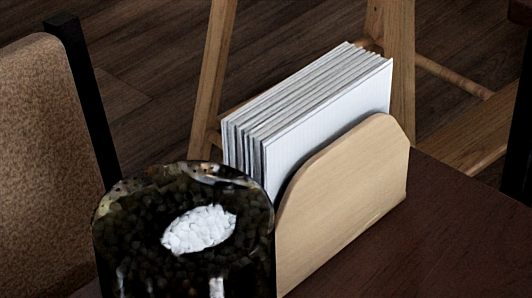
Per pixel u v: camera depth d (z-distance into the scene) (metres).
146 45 2.278
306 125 0.596
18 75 0.700
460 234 0.691
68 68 0.732
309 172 0.600
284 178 0.604
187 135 2.006
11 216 0.732
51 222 0.762
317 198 0.622
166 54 2.247
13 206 0.731
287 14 2.379
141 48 2.268
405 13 1.282
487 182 1.877
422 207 0.714
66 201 0.767
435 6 2.399
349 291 0.650
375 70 0.631
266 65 2.206
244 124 0.590
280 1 2.429
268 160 0.581
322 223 0.642
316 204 0.625
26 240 0.749
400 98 1.339
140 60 2.228
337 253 0.678
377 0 1.903
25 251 0.752
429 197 0.722
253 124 0.590
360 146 0.634
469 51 2.239
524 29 2.310
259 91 2.126
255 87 2.138
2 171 0.714
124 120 2.049
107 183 0.809
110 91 2.133
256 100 0.609
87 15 2.388
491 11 2.377
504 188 1.106
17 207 0.734
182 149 1.970
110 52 2.257
